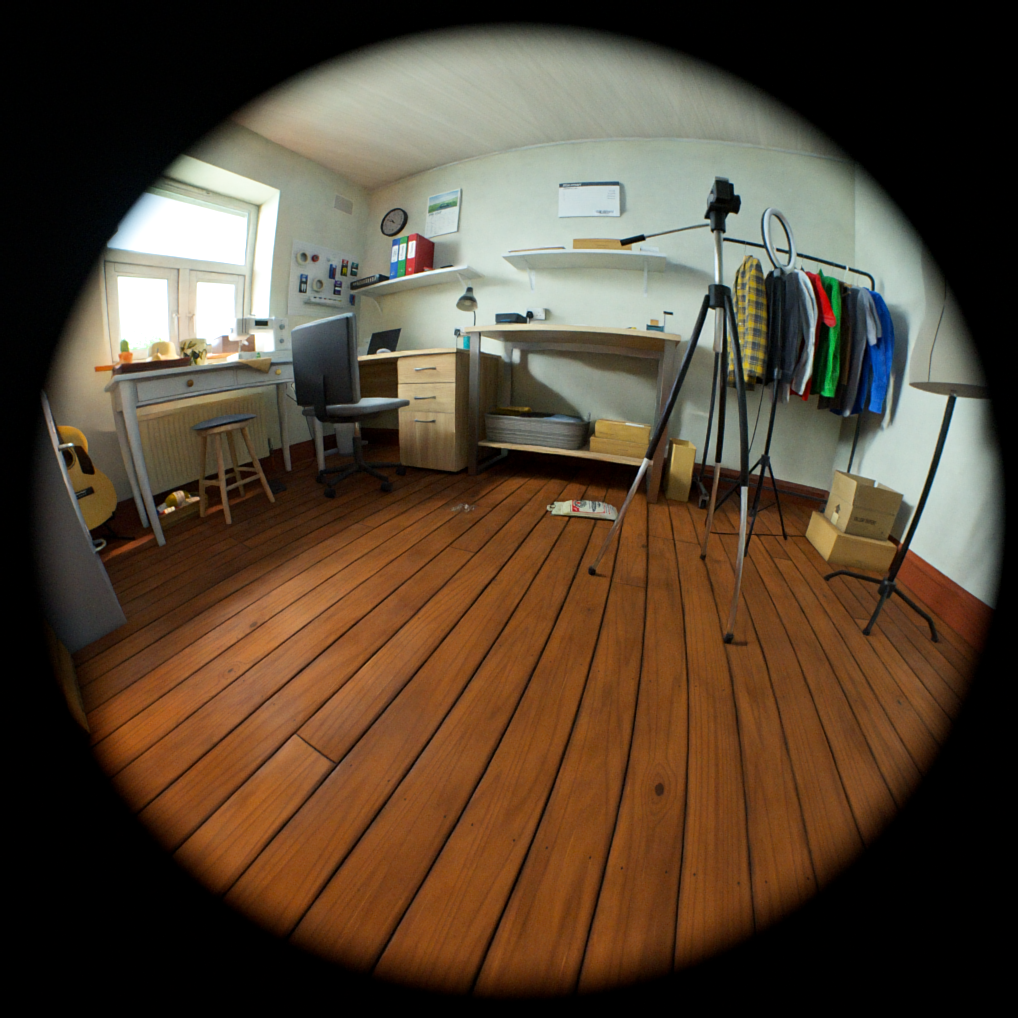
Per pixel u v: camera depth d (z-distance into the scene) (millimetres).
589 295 1908
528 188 1709
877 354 948
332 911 199
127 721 323
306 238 1707
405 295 2322
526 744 503
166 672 462
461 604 882
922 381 515
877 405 1020
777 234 1275
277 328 1510
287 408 2100
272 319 1468
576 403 2204
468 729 527
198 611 677
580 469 2256
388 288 2197
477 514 1462
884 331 885
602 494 1784
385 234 2126
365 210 2078
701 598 914
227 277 1471
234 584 829
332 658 646
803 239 1213
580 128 1306
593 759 469
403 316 2394
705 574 1042
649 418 2067
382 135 1306
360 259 2279
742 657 668
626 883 260
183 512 1181
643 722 537
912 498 884
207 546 1015
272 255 1524
